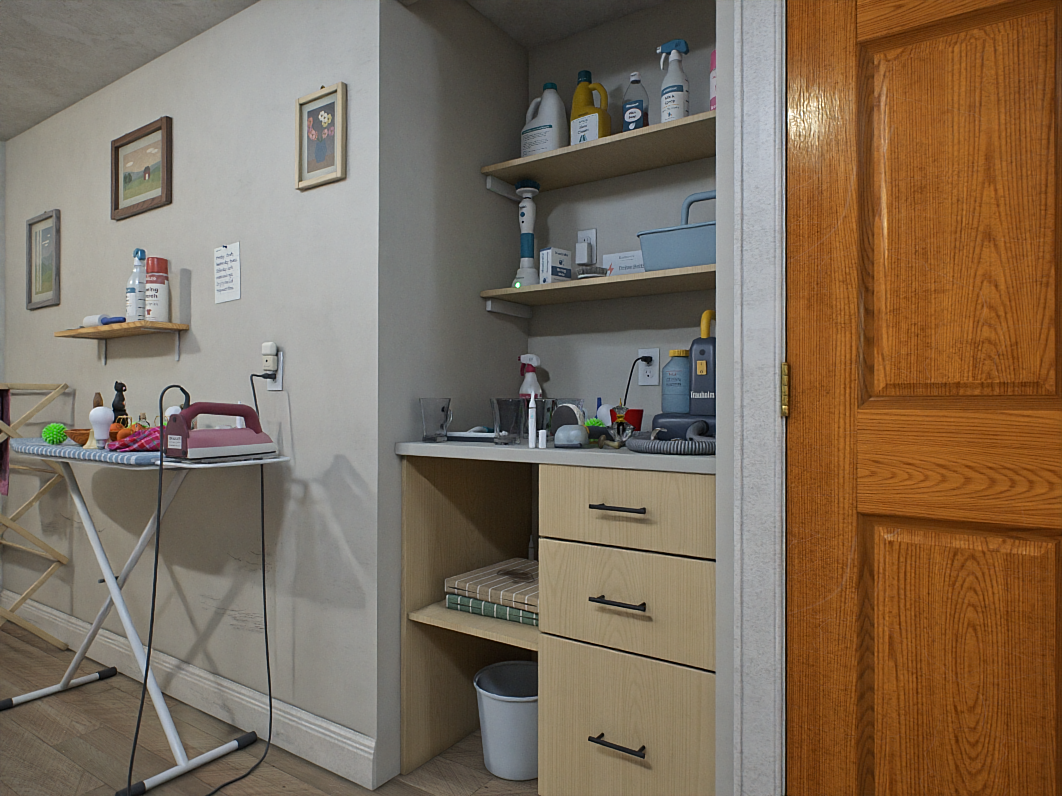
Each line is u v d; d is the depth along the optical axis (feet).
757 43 3.945
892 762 3.589
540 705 5.078
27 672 8.198
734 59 4.002
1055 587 3.222
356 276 5.939
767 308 3.907
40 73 8.276
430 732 6.226
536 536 7.597
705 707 4.361
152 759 6.211
